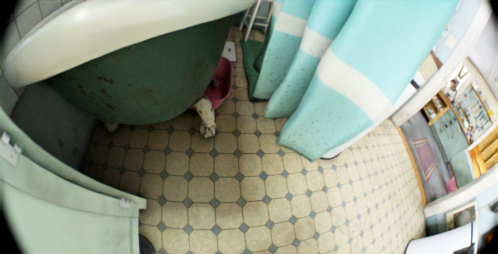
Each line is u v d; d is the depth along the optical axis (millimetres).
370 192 658
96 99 175
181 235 390
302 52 205
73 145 320
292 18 207
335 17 148
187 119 657
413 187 768
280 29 227
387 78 120
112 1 53
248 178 577
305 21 212
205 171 550
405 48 90
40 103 134
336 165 712
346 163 736
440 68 580
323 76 155
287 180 609
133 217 278
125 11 65
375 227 530
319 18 157
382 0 70
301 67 224
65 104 269
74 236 68
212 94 771
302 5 185
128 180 432
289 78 249
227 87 710
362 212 577
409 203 662
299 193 586
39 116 133
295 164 662
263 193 555
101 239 130
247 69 953
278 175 614
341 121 194
